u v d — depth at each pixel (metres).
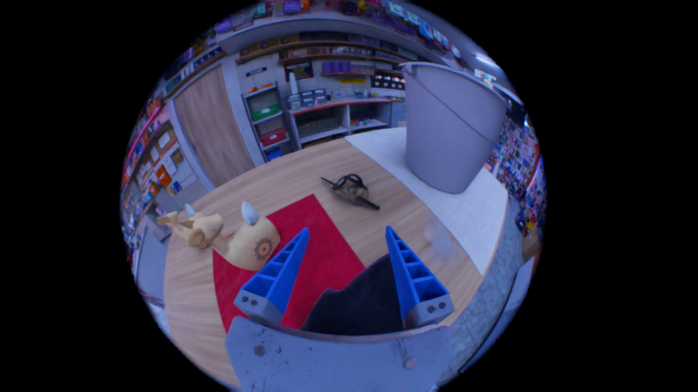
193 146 1.210
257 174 0.390
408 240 0.203
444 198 0.248
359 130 2.130
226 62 0.673
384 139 0.458
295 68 1.225
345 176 0.286
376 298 0.147
